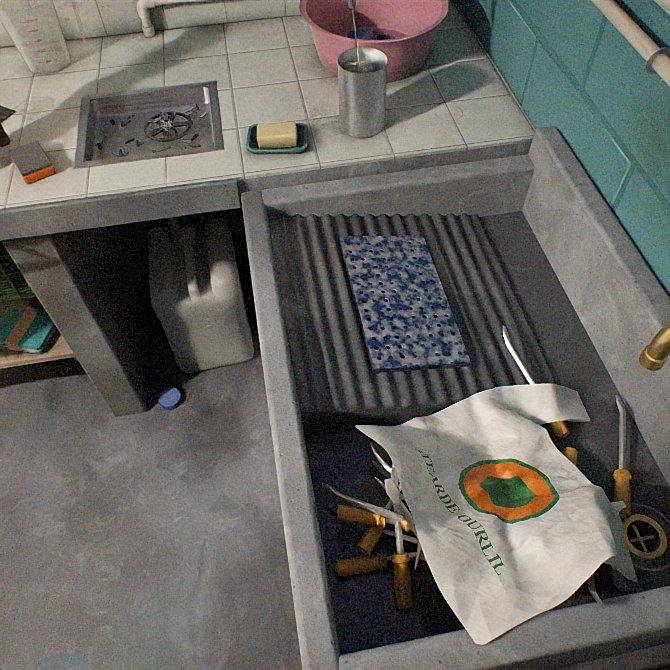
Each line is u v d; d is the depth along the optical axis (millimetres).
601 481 916
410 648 683
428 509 802
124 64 1429
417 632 797
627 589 811
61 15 1452
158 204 1179
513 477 885
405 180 1163
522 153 1260
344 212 1186
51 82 1388
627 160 965
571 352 1057
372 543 830
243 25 1529
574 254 1083
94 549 1597
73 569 1567
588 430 967
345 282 1075
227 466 1731
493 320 1076
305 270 1082
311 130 1262
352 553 859
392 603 819
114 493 1688
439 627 800
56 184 1173
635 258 950
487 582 735
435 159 1231
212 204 1203
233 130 1266
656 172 900
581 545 743
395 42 1260
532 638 687
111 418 1830
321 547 757
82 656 1445
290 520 772
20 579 1554
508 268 1177
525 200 1248
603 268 996
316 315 1018
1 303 1687
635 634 691
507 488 875
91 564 1574
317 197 1146
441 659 676
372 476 927
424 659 676
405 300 1055
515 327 1070
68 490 1696
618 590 823
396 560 806
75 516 1651
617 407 991
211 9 1504
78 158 1217
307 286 1061
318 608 709
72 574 1560
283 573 1552
